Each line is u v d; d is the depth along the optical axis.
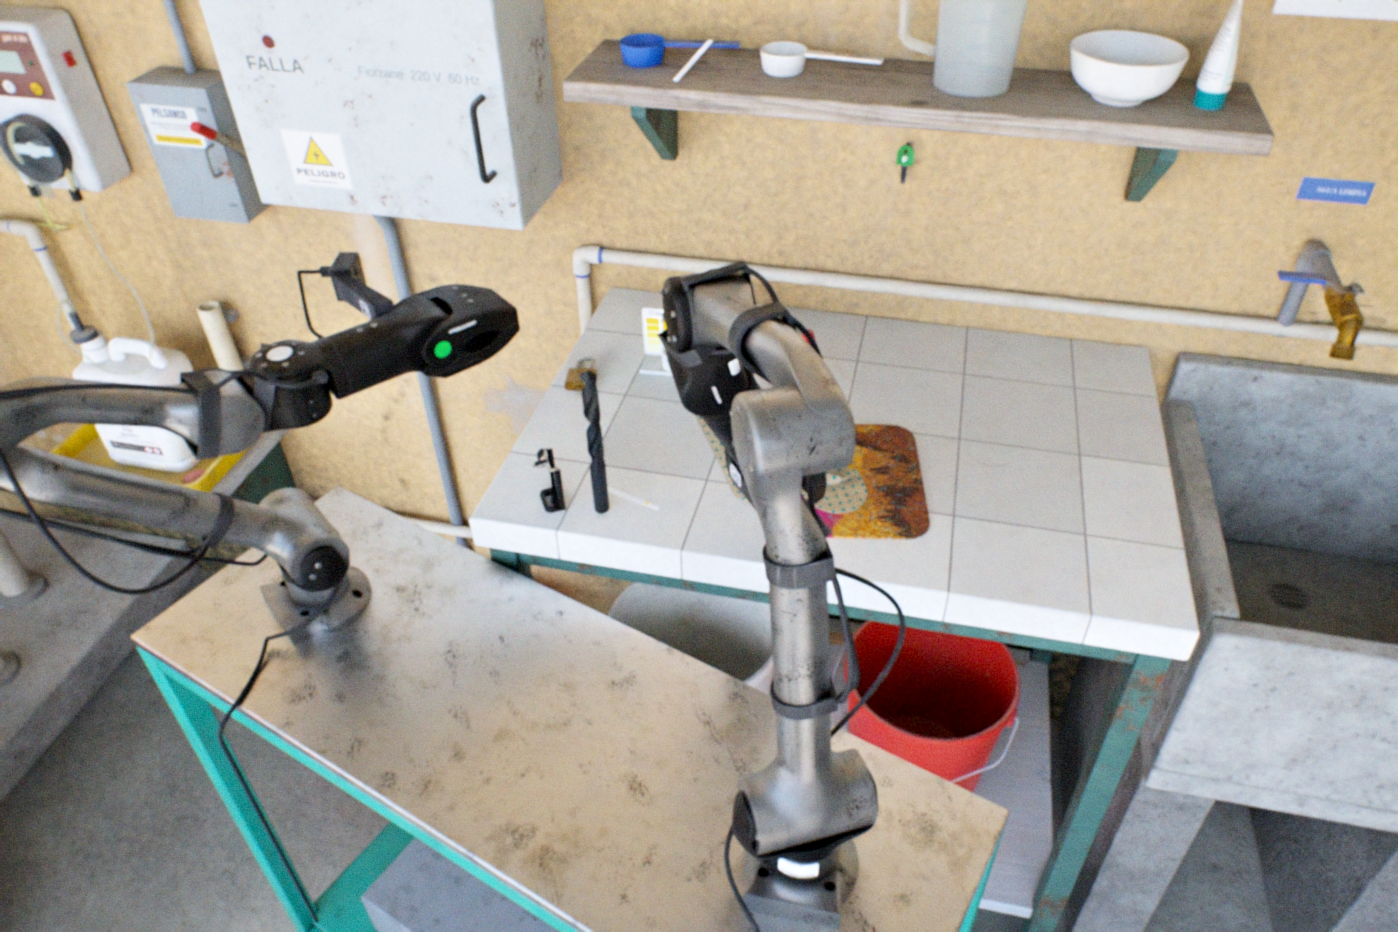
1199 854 1.807
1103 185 1.346
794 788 0.833
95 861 1.810
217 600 1.195
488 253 1.633
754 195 1.466
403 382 1.850
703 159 1.449
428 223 1.622
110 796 1.910
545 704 1.077
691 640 1.784
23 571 2.150
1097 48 1.211
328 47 1.290
